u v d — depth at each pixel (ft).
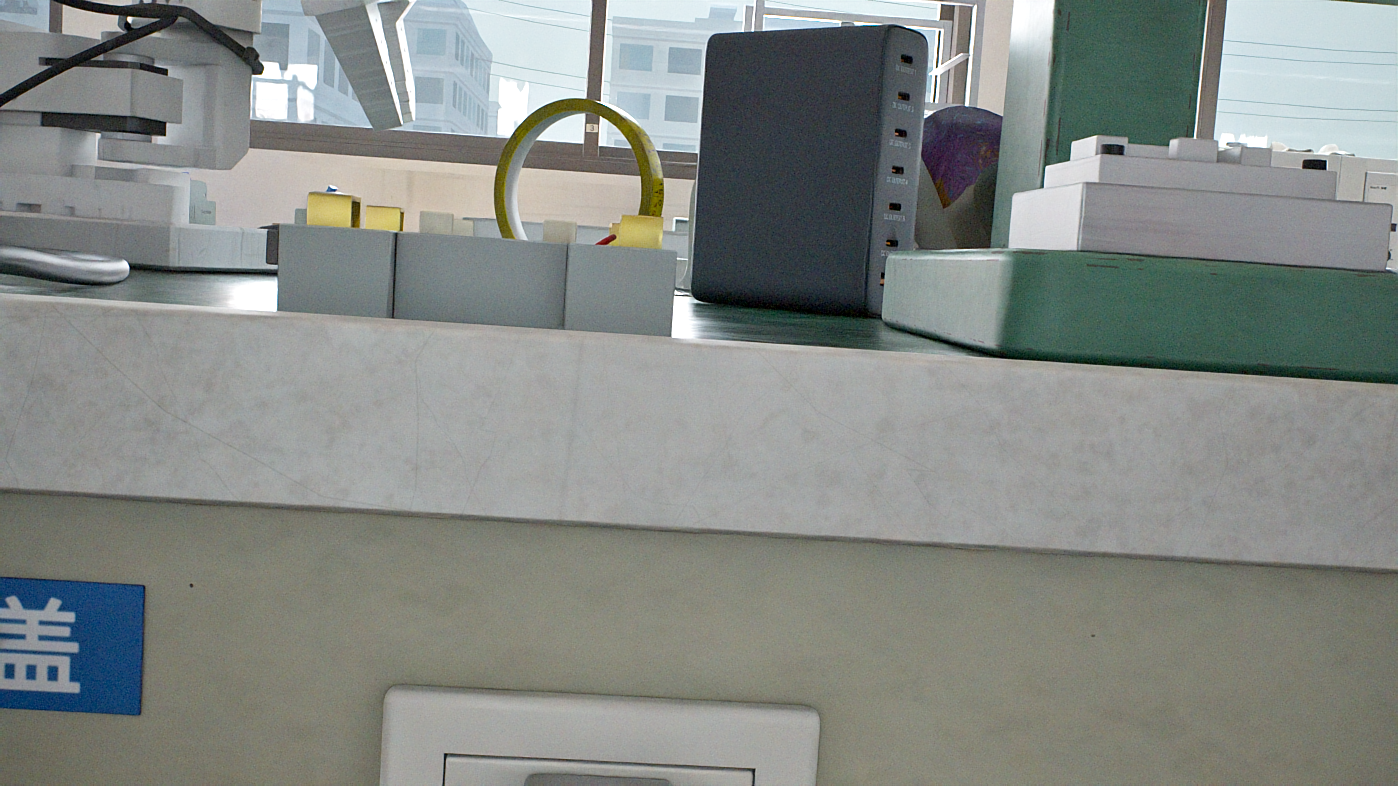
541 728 0.950
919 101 1.835
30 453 0.877
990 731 0.992
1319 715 1.002
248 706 0.965
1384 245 1.103
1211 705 0.997
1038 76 1.401
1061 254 1.032
